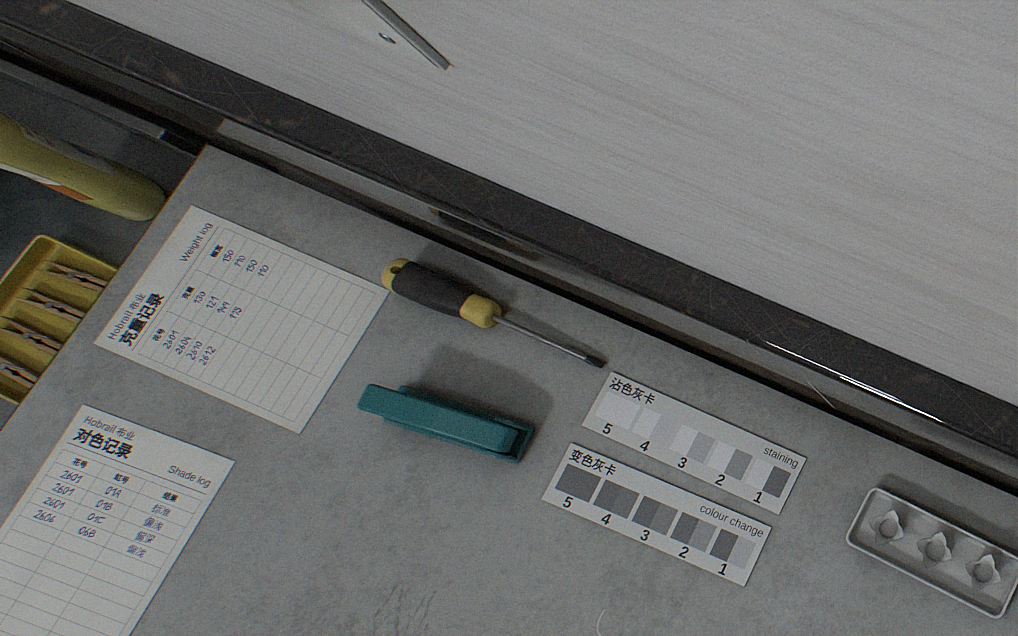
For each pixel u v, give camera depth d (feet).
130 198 3.164
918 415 1.795
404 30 1.122
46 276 3.234
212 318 2.904
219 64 2.018
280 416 2.827
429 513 2.746
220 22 1.595
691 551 2.679
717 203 1.296
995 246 0.957
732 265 1.686
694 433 2.755
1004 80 0.627
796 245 1.329
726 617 2.641
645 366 2.814
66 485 2.810
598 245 1.892
